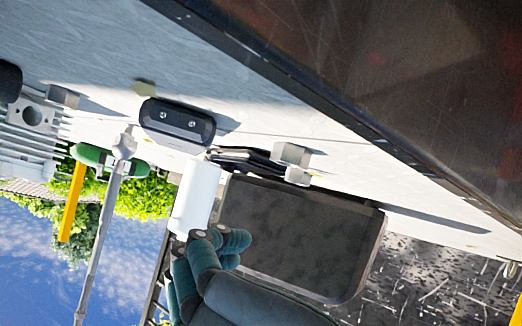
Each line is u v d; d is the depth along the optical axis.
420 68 0.179
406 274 1.664
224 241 0.233
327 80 0.145
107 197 0.551
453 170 0.228
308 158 0.342
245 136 0.368
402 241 1.697
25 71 0.366
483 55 0.213
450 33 0.187
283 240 0.661
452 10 0.183
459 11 0.187
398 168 0.307
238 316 0.174
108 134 0.879
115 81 0.293
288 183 0.768
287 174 0.513
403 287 1.666
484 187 0.264
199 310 0.190
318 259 0.633
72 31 0.202
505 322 1.388
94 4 0.158
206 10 0.110
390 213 0.768
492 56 0.220
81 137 1.457
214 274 0.186
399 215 0.753
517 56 0.241
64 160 8.169
